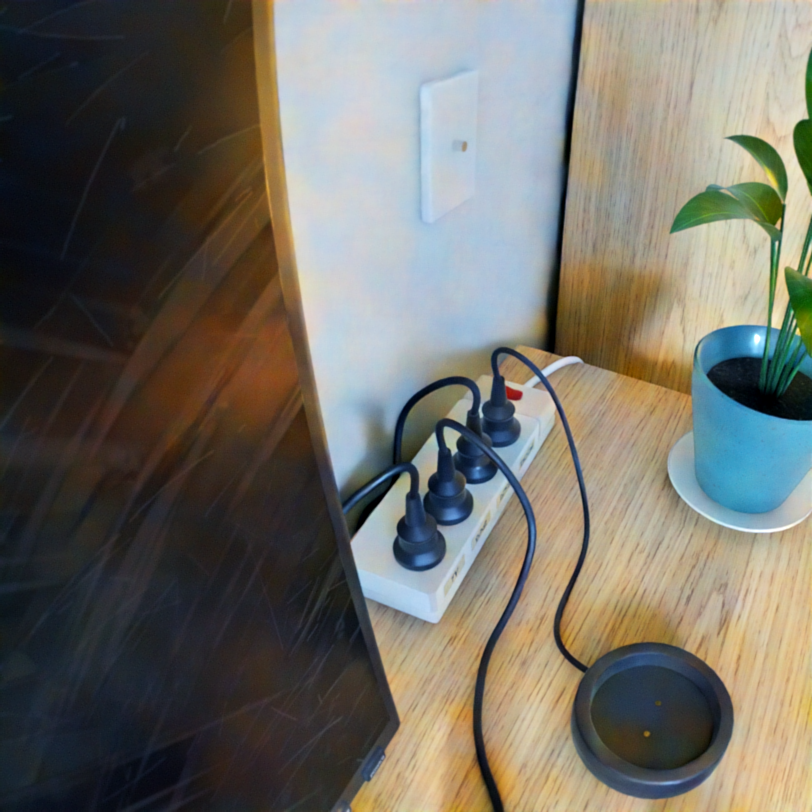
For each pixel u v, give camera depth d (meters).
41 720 0.108
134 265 0.107
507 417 0.546
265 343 0.153
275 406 0.164
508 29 0.535
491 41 0.518
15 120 0.071
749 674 0.470
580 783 0.399
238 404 0.150
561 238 0.854
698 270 0.779
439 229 0.563
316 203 0.400
